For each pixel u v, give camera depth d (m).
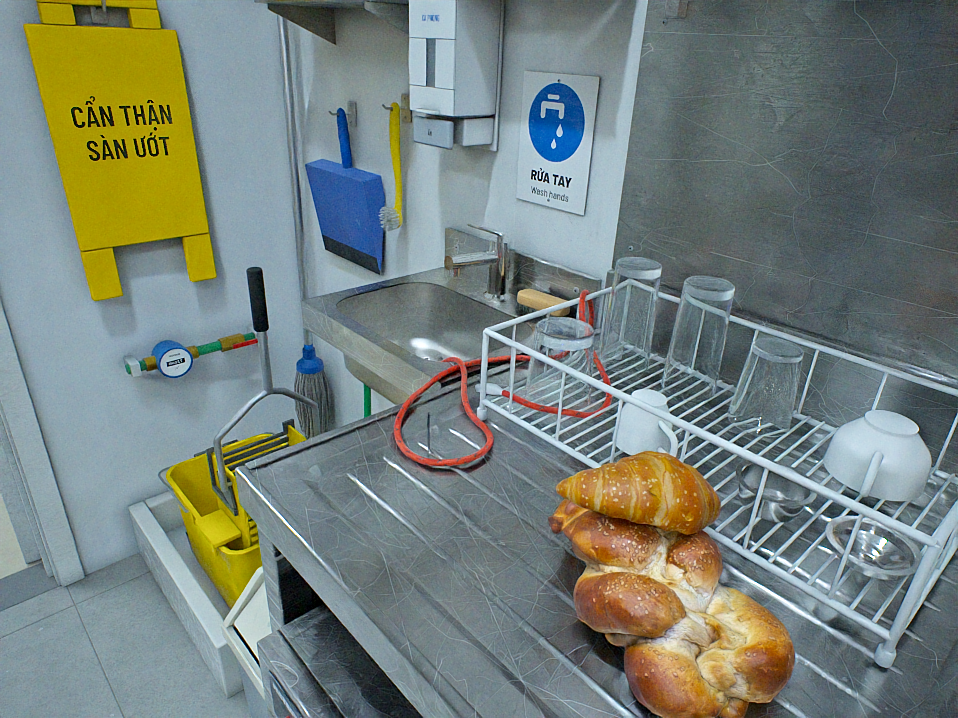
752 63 0.769
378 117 1.352
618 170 0.951
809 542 0.615
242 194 1.588
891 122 0.682
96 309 1.457
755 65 0.767
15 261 1.323
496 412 0.811
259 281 1.155
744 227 0.830
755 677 0.430
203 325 1.639
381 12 1.067
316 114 1.530
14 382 1.388
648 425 0.661
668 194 0.897
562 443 0.696
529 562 0.578
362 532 0.602
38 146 1.281
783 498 0.618
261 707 1.139
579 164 0.995
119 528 1.680
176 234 1.468
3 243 1.298
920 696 0.472
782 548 0.557
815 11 0.706
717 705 0.424
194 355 1.591
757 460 0.523
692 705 0.418
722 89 0.803
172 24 1.361
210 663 1.392
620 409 0.620
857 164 0.716
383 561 0.561
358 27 1.320
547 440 0.707
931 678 0.486
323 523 0.602
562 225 1.059
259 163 1.589
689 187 0.871
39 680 1.392
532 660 0.486
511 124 1.082
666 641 0.446
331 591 0.550
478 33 1.006
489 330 0.734
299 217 1.586
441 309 1.217
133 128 1.346
